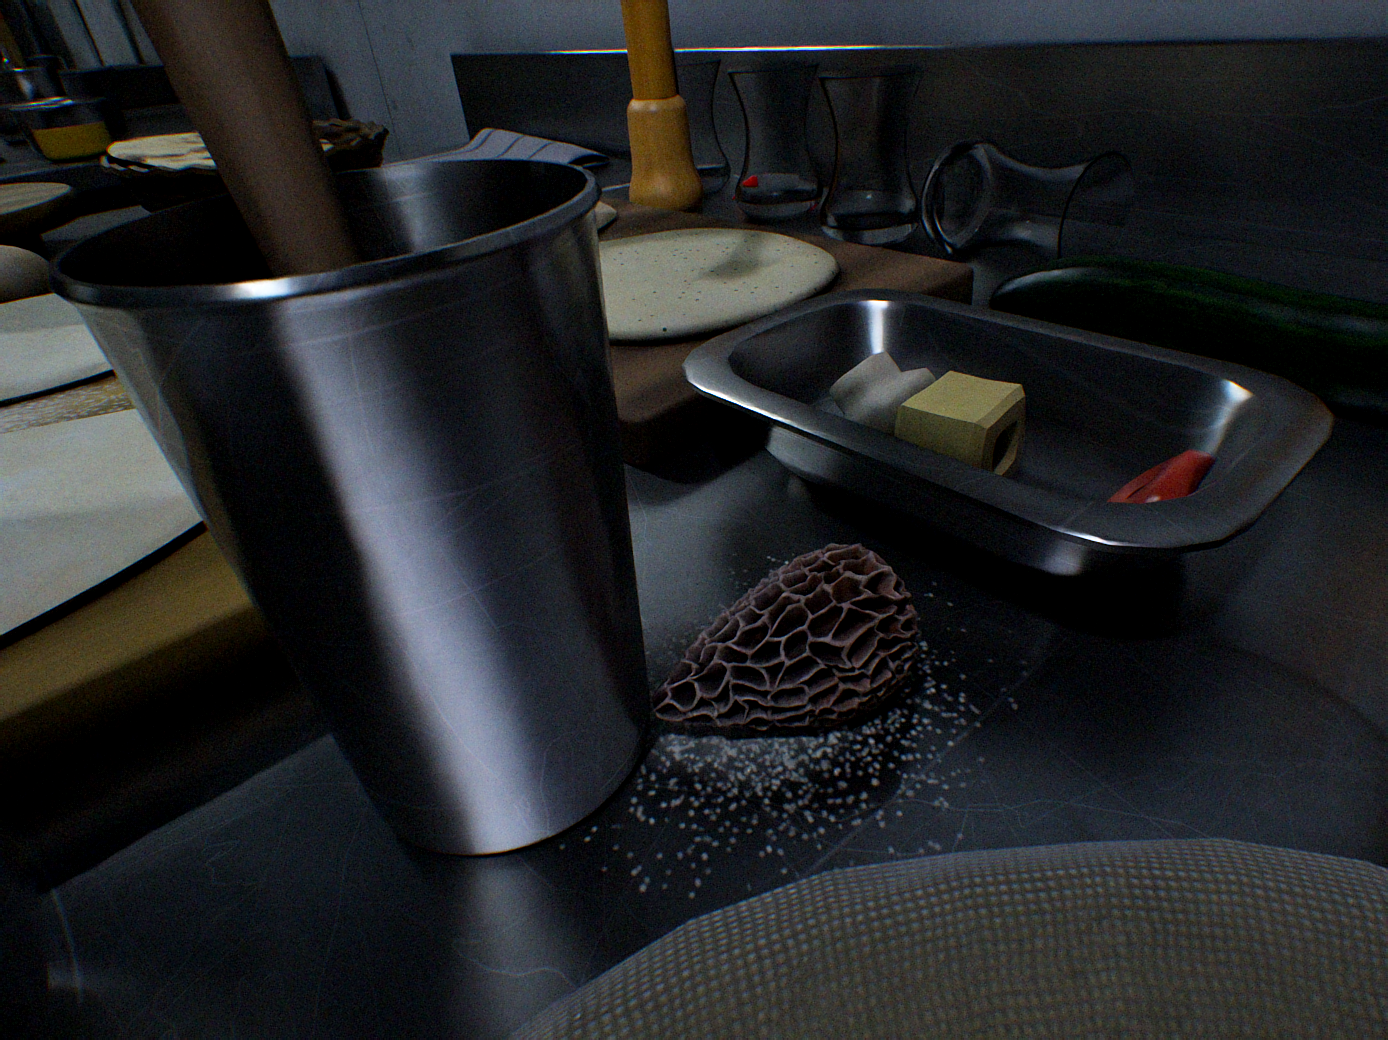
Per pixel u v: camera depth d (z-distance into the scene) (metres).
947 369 0.296
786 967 0.097
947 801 0.168
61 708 0.191
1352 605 0.207
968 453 0.236
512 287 0.111
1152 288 0.314
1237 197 0.448
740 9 0.683
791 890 0.113
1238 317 0.293
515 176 0.156
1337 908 0.098
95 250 0.125
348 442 0.109
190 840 0.175
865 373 0.267
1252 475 0.188
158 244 0.138
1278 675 0.189
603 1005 0.097
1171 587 0.218
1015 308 0.360
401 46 1.145
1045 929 0.097
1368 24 0.403
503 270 0.109
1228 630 0.203
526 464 0.124
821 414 0.231
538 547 0.132
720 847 0.163
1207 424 0.234
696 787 0.176
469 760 0.147
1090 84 0.480
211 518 0.123
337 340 0.101
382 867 0.166
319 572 0.121
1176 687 0.189
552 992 0.142
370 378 0.105
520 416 0.120
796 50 0.622
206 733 0.202
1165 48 0.444
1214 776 0.168
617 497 0.151
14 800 0.189
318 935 0.155
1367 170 0.403
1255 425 0.213
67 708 0.192
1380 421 0.282
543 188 0.153
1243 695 0.185
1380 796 0.161
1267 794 0.164
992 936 0.097
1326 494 0.248
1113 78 0.469
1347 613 0.205
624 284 0.390
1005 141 0.531
